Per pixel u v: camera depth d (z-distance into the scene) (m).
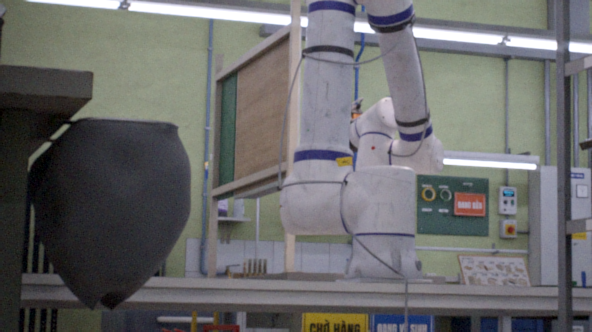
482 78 10.403
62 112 1.682
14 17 9.243
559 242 3.098
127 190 1.656
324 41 3.716
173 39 9.606
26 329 8.956
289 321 5.253
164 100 9.515
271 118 5.319
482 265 8.375
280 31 5.196
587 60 3.047
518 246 10.290
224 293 3.326
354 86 10.028
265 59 5.463
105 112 9.359
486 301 3.568
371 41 9.980
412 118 3.936
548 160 10.389
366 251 3.523
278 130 5.217
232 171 5.817
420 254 10.004
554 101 10.590
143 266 1.663
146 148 1.674
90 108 9.327
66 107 1.644
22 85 1.563
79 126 1.676
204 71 9.648
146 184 1.666
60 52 9.315
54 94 1.574
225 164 5.938
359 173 3.581
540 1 10.684
